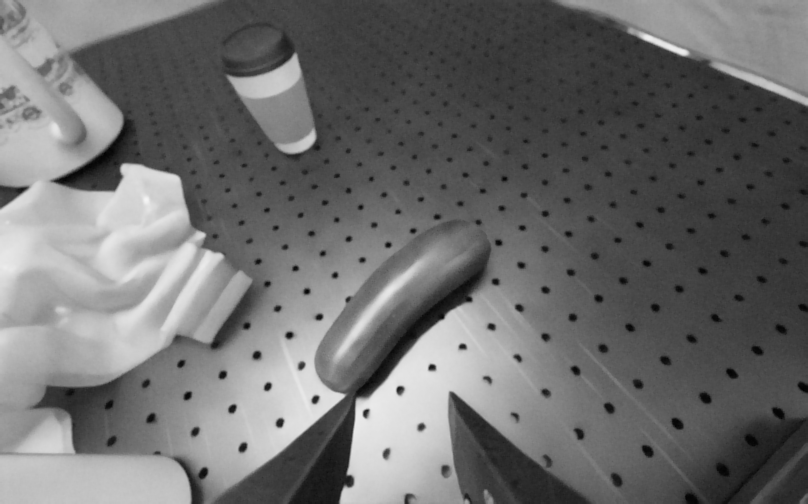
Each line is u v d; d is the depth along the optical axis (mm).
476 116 360
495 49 430
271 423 212
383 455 201
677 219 264
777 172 279
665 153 303
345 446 96
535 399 205
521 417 200
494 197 295
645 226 264
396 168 328
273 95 290
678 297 230
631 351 214
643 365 209
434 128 356
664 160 299
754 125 311
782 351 205
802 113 314
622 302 232
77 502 132
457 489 184
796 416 187
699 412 192
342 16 531
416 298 209
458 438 96
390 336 204
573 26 442
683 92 347
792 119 311
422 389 214
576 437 202
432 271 212
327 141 362
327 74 439
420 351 228
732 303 224
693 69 366
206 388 229
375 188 316
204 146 380
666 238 256
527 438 194
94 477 145
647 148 309
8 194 368
